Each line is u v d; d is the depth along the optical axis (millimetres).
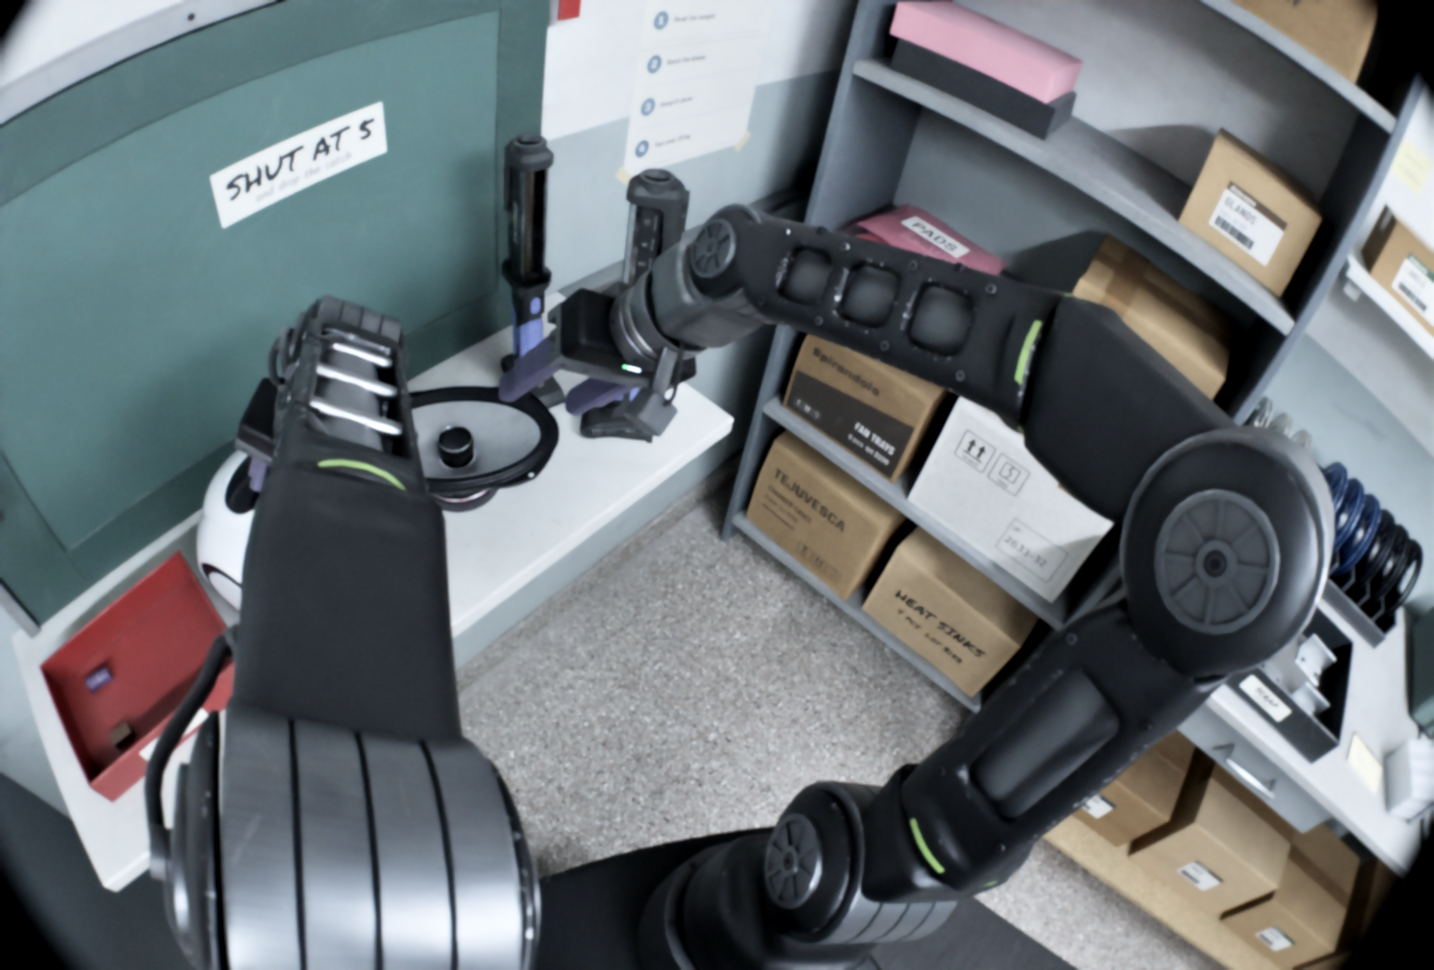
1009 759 313
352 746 152
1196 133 994
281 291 692
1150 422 249
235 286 638
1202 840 1128
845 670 1802
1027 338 292
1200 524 223
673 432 944
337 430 276
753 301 428
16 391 457
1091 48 1051
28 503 514
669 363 510
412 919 126
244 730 136
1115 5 967
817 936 371
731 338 509
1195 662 228
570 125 918
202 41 444
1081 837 1348
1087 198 1224
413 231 797
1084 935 1340
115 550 649
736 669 1766
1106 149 1043
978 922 1367
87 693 553
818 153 1468
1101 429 267
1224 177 795
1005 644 1491
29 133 347
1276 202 750
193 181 528
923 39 994
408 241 800
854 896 360
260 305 678
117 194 464
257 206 606
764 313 424
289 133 587
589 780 1524
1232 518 212
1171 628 235
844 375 1470
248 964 101
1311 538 190
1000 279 313
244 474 616
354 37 571
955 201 1434
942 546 1620
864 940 378
